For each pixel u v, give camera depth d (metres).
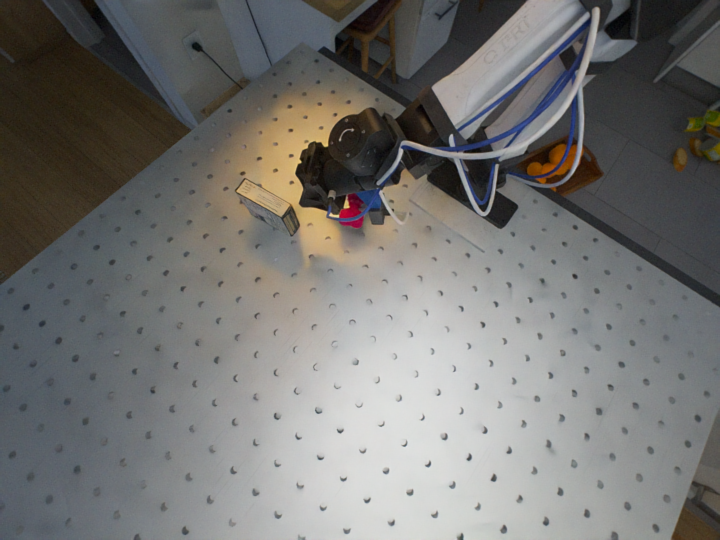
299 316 0.563
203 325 0.552
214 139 0.677
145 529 0.457
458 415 0.520
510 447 0.509
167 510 0.465
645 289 0.601
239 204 0.630
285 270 0.589
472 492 0.485
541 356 0.555
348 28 1.278
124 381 0.519
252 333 0.550
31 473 0.478
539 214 0.645
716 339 0.575
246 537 0.458
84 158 1.558
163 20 1.120
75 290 0.564
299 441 0.500
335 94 0.728
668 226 1.547
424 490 0.484
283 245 0.605
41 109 1.643
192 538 0.455
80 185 1.510
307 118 0.703
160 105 1.677
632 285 0.603
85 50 1.783
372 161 0.361
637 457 0.509
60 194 1.491
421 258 0.606
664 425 0.526
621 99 1.802
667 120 1.764
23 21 1.608
